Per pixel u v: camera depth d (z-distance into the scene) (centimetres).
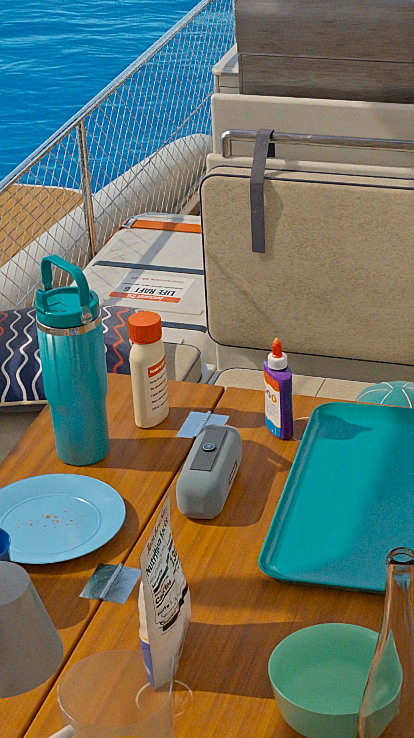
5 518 189.2
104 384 196.1
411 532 182.7
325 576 175.7
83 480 194.3
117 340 268.9
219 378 275.8
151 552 154.8
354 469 195.8
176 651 160.7
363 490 191.3
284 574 176.5
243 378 274.5
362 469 195.7
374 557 178.6
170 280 338.9
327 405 208.1
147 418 207.1
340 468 196.2
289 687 156.7
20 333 270.2
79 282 186.0
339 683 158.5
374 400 245.8
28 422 262.8
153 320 201.9
